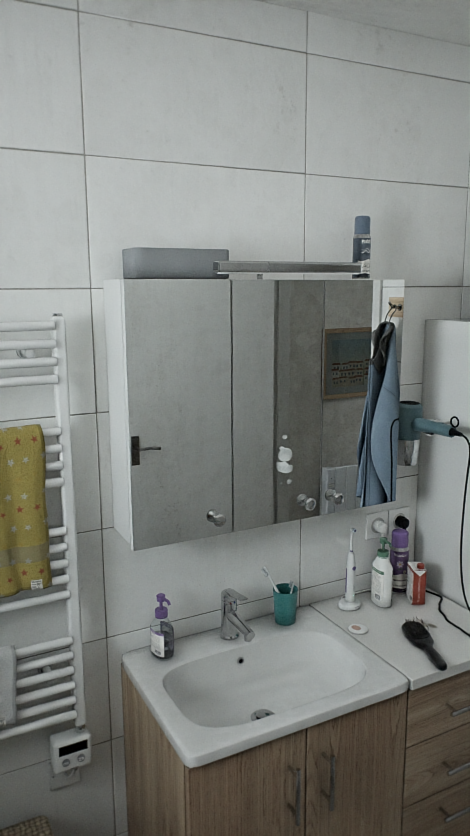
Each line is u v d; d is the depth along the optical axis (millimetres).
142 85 1555
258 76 1684
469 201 2073
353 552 1982
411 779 1713
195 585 1843
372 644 1801
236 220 1720
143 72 1551
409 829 1742
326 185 1827
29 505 1491
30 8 1421
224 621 1825
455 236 2070
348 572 1985
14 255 1487
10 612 1615
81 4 1465
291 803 1534
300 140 1768
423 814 1758
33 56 1439
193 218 1666
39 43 1440
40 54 1444
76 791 1778
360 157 1862
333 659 1832
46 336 1548
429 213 2008
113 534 1706
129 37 1524
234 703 1761
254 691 1806
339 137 1821
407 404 1981
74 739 1657
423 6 1693
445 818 1744
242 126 1686
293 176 1775
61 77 1471
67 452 1539
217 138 1660
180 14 1568
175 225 1647
